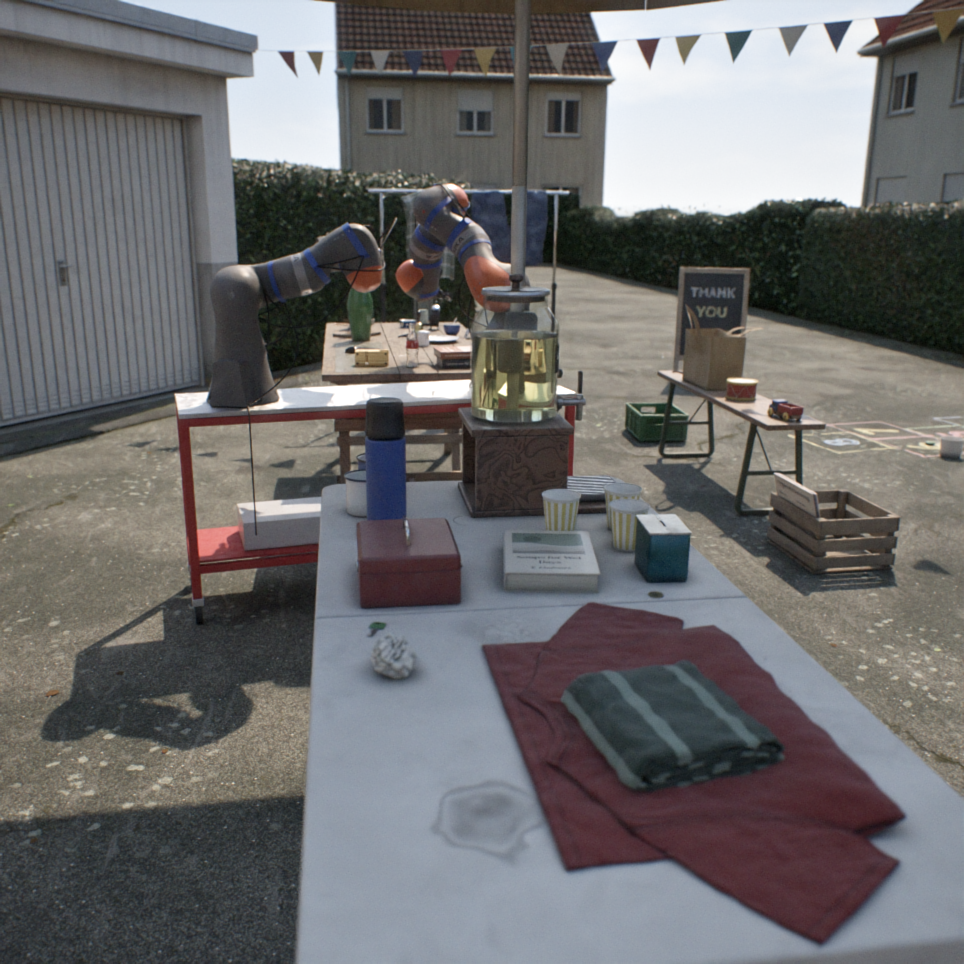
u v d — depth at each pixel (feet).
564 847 3.049
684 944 2.675
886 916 2.789
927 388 25.642
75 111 20.515
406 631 4.667
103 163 21.338
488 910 2.799
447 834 3.141
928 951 2.706
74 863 6.675
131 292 22.557
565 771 3.441
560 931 2.719
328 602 5.007
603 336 36.129
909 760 3.592
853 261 38.327
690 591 5.195
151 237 22.852
